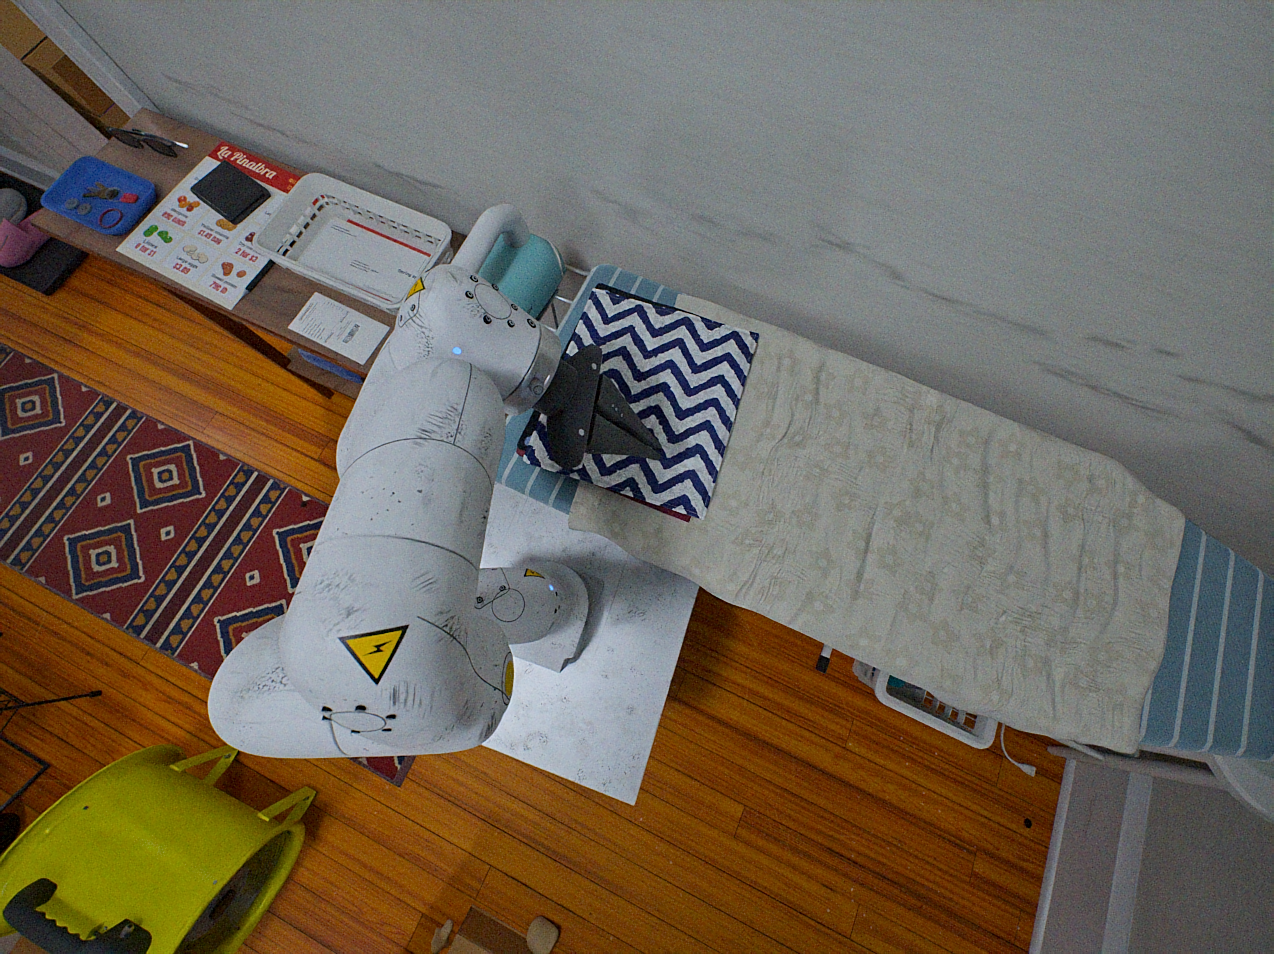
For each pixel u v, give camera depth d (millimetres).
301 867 1251
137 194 868
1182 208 393
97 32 821
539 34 494
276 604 1425
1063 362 577
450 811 1284
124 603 1427
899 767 1309
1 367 1641
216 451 1556
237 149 900
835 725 1338
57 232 850
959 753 1318
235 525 1490
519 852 1258
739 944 1203
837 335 704
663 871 1246
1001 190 439
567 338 657
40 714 1351
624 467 591
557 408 387
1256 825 932
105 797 1010
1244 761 778
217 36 703
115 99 964
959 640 547
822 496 593
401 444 234
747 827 1272
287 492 1518
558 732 676
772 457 607
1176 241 416
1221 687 535
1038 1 325
